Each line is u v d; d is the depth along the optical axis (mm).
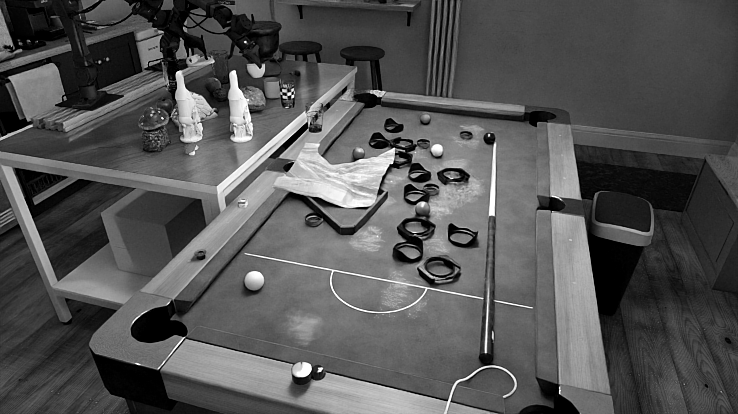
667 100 3758
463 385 1052
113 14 4080
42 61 2916
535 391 1041
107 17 4025
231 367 1036
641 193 3384
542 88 3961
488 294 1261
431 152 1994
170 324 1220
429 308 1252
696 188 2955
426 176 1807
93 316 2330
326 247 1470
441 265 1402
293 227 1559
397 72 4218
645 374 2076
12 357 2116
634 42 3627
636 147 3970
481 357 1094
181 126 1901
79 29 1990
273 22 2537
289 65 2802
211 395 1020
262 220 1524
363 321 1211
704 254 2691
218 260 1345
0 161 1846
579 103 3941
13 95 2678
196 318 1213
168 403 1082
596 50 3721
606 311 2359
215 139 1916
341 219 1601
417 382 1009
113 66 3390
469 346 1146
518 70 3943
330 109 2343
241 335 1167
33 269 2622
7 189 1914
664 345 2215
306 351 1075
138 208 2136
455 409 956
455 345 1148
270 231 1538
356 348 1137
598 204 2276
